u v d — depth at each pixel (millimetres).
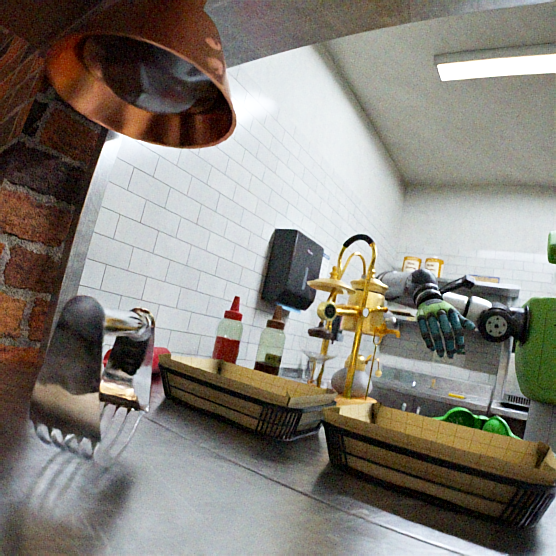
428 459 319
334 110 2128
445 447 321
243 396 458
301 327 2061
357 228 2565
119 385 341
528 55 1523
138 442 339
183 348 1359
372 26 361
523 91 1847
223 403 495
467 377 2826
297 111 1807
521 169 2636
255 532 224
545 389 907
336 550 218
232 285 1549
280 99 1680
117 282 1105
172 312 1299
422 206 3329
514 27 1458
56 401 229
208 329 1458
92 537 175
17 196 505
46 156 533
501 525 281
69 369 232
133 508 218
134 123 365
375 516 279
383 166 2894
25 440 268
